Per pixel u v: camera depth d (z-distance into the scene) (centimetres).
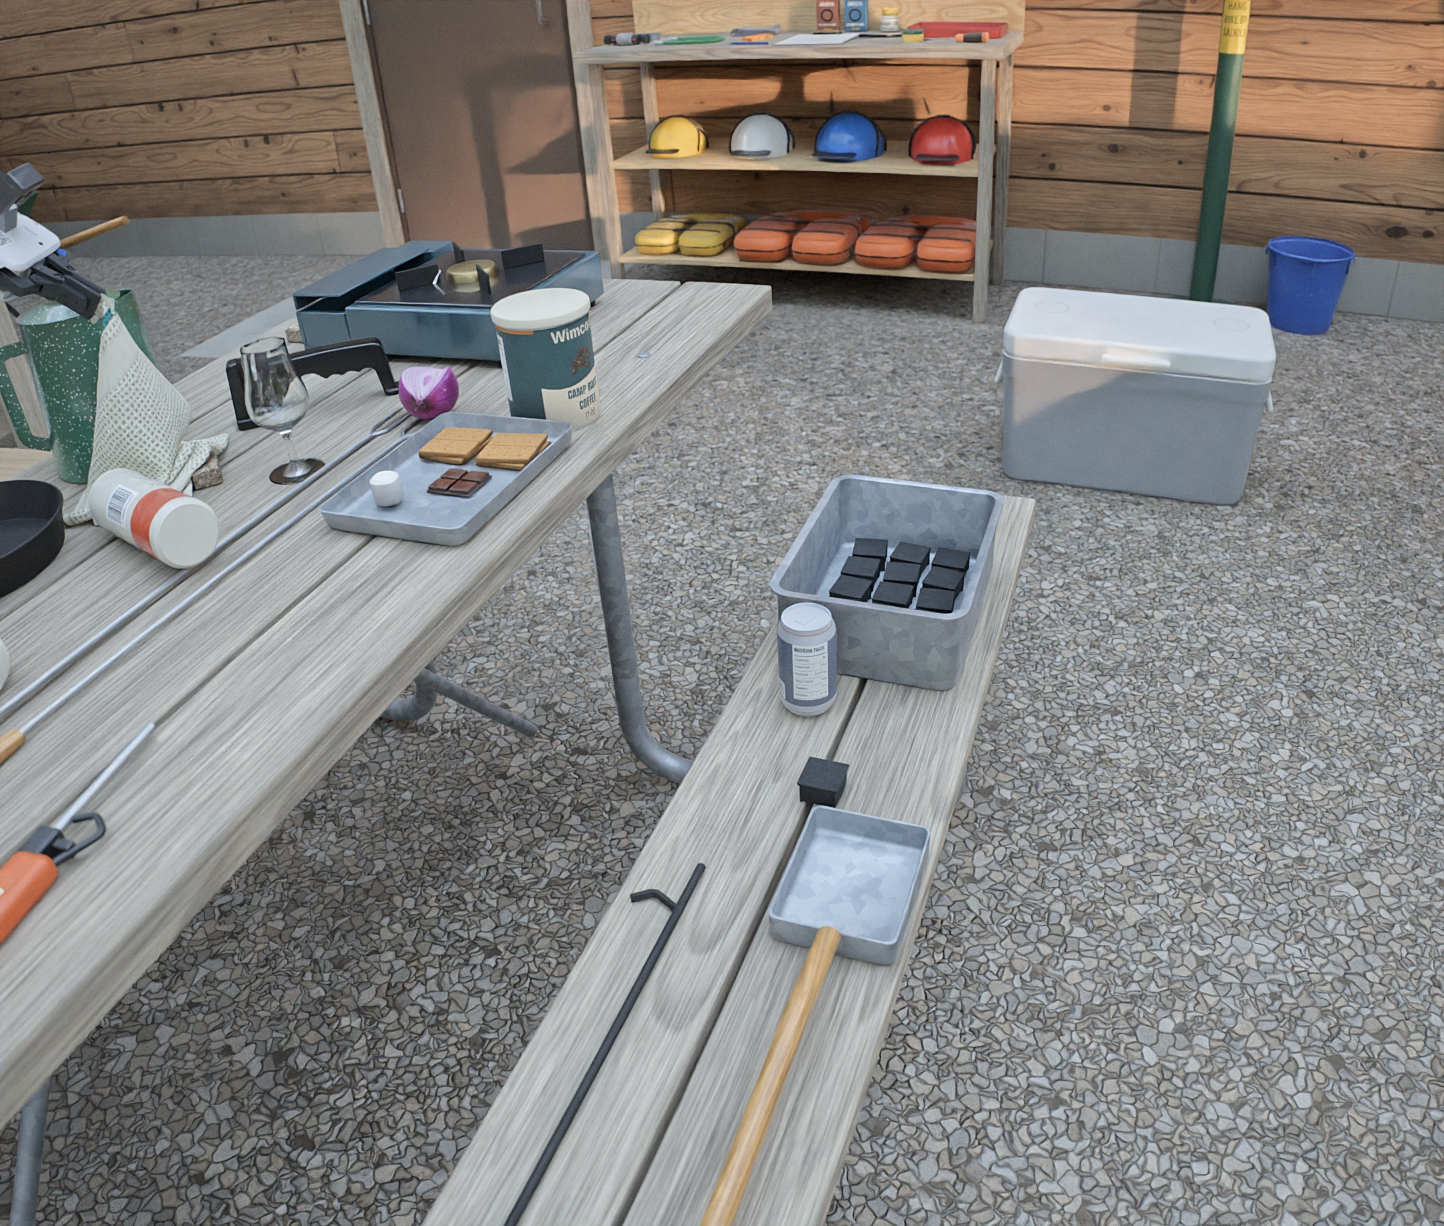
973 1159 124.3
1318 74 318.2
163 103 479.6
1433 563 222.7
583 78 405.1
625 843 172.6
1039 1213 117.8
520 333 115.5
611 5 387.3
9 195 98.1
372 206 472.3
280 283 461.9
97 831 70.8
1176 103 339.3
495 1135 84.8
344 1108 134.9
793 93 383.4
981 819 171.5
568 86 411.2
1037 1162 123.1
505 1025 145.0
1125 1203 117.6
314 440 126.2
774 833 111.5
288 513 111.0
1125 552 234.0
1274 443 273.9
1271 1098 126.4
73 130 507.0
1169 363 231.0
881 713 126.1
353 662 88.0
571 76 407.8
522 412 121.4
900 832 107.0
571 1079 88.9
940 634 123.9
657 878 107.4
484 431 120.4
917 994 145.0
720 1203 75.3
